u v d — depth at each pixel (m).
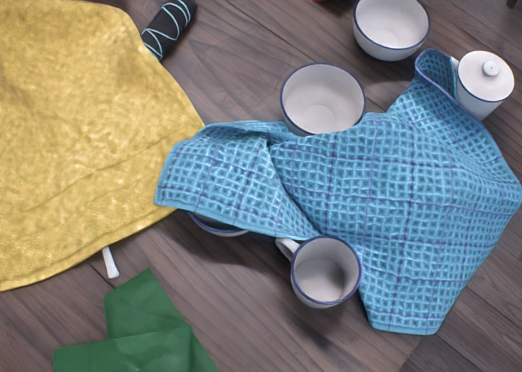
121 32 0.632
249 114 0.617
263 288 0.543
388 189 0.512
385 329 0.523
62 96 0.611
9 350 0.514
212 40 0.656
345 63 0.646
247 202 0.516
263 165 0.530
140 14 0.671
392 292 0.524
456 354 1.226
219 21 0.667
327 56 0.649
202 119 0.614
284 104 0.587
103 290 0.540
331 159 0.522
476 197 0.522
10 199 0.568
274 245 0.560
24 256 0.541
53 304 0.533
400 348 0.522
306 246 0.502
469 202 0.519
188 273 0.548
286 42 0.659
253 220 0.507
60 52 0.618
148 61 0.600
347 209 0.521
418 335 0.527
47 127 0.592
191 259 0.554
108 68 0.624
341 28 0.666
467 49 0.658
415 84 0.624
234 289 0.543
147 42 0.612
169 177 0.530
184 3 0.638
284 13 0.673
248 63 0.644
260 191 0.519
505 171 0.579
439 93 0.599
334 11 0.676
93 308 0.533
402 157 0.515
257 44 0.654
